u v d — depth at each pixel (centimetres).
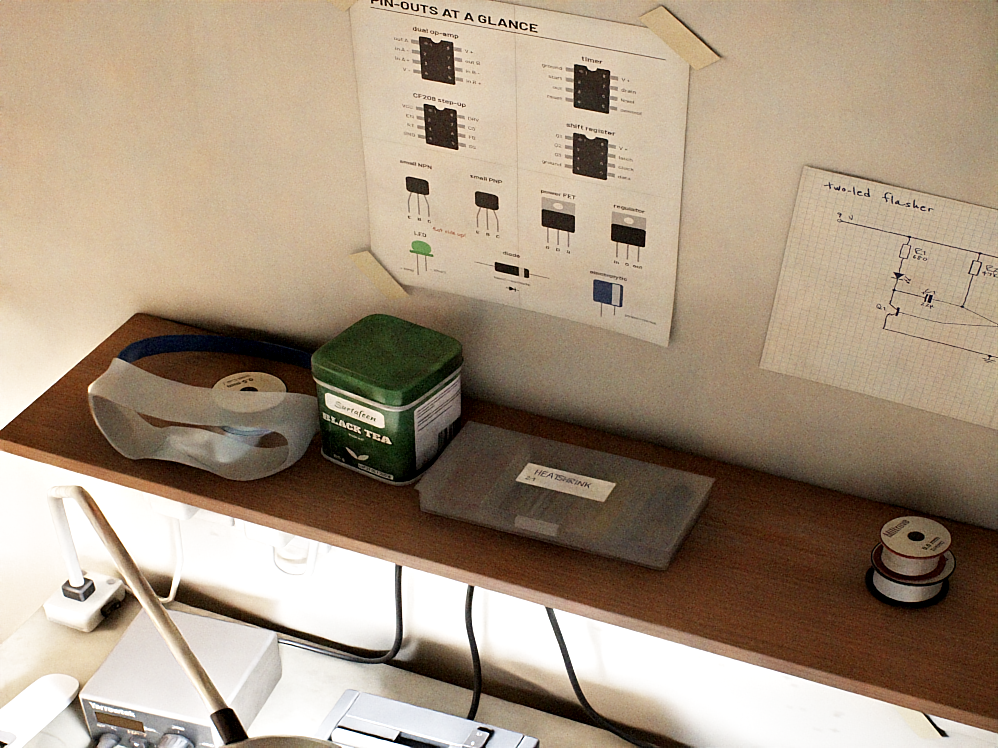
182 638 142.1
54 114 147.0
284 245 148.0
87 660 182.2
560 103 127.3
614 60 123.0
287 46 132.9
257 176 143.5
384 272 145.0
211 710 136.7
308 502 143.1
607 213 132.7
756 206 127.5
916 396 134.3
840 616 134.4
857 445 140.2
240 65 135.9
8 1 139.9
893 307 129.1
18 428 149.4
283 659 182.4
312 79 134.2
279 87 136.0
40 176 153.0
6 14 141.0
